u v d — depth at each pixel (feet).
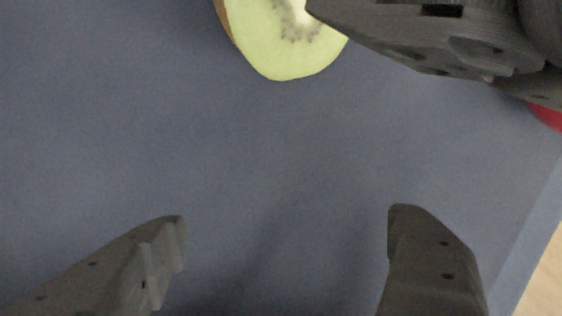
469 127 0.766
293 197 0.653
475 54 0.185
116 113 0.543
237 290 0.638
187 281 0.607
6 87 0.495
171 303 0.603
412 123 0.718
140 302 0.262
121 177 0.555
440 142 0.745
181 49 0.562
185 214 0.593
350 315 0.721
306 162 0.653
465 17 0.167
